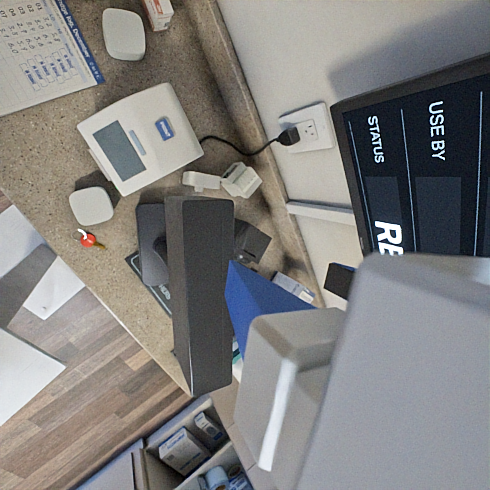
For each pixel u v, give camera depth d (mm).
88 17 404
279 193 578
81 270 506
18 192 425
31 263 965
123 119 365
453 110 185
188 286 245
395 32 240
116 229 517
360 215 335
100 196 460
